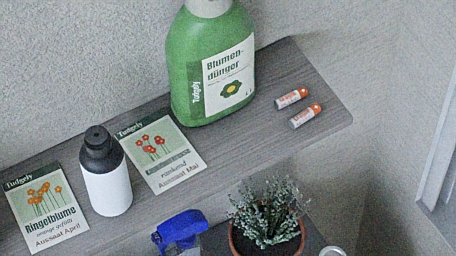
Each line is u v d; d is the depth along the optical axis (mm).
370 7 1488
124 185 1222
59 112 1280
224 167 1303
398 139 1786
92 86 1274
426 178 1785
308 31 1448
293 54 1405
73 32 1174
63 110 1281
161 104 1361
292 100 1348
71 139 1332
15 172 1305
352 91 1666
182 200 1277
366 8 1484
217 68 1236
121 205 1249
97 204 1243
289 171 1775
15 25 1112
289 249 1626
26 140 1288
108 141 1155
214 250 1744
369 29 1537
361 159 1902
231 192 1717
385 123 1806
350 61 1583
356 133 1801
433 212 1829
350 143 1820
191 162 1305
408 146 1761
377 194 1996
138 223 1259
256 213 1528
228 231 1764
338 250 1527
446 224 1815
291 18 1398
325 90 1369
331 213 2031
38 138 1299
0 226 1261
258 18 1355
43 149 1324
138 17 1216
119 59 1261
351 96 1678
